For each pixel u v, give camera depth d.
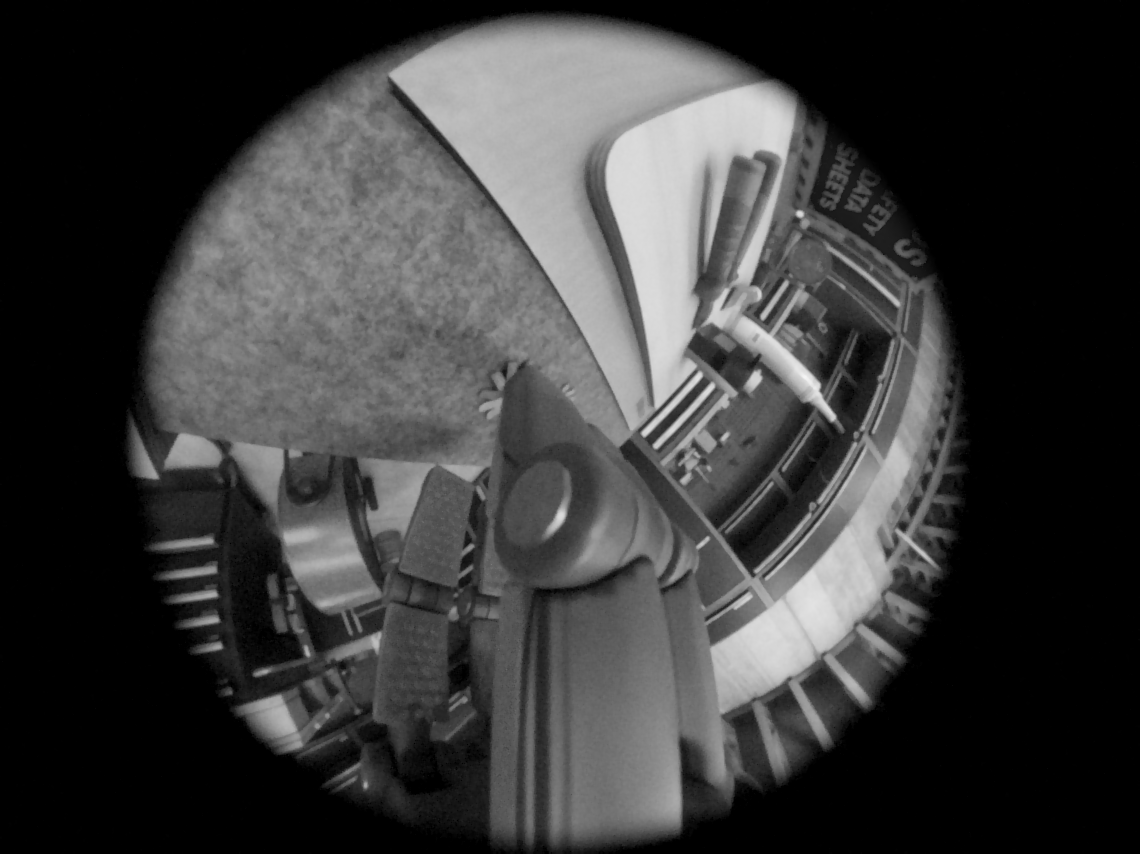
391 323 0.058
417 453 0.117
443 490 0.075
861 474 0.460
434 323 0.070
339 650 0.472
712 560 0.921
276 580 0.317
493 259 0.064
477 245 0.056
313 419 0.056
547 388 0.053
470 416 0.126
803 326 0.873
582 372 0.166
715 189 0.053
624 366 0.193
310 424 0.056
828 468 0.710
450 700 1.076
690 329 0.195
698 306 0.163
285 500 0.294
